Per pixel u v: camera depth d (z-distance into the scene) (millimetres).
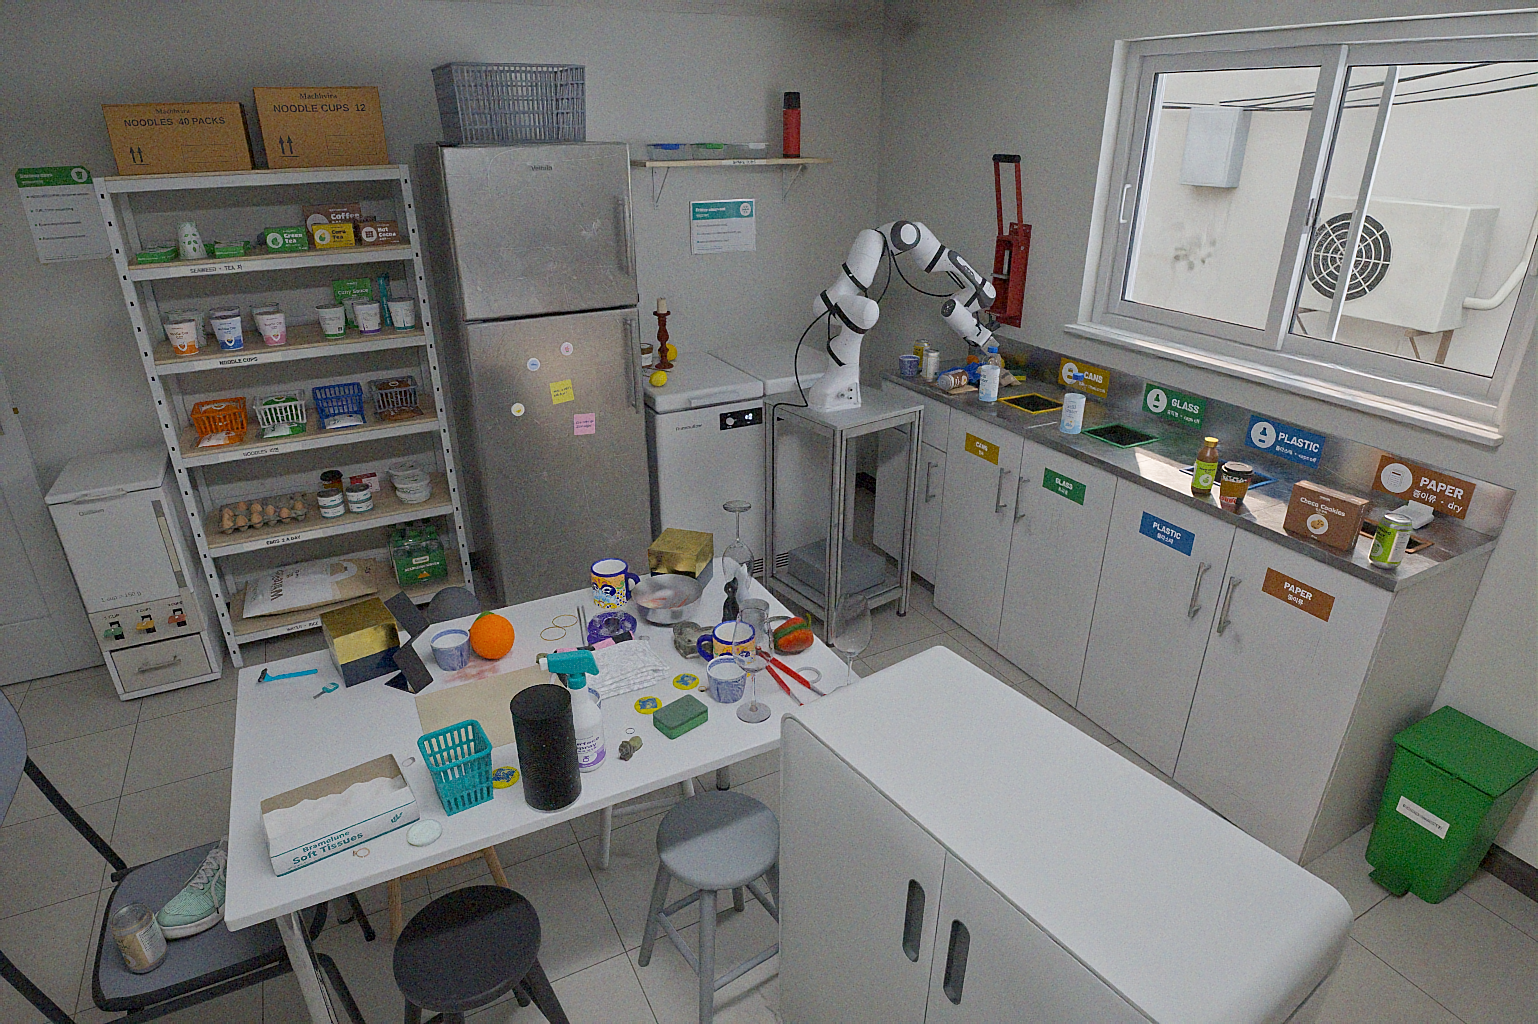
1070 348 3229
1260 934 1072
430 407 3280
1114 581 2643
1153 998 994
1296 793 2213
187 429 3058
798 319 4163
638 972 2004
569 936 2095
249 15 2758
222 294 3017
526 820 1452
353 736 1651
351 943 2067
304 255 2771
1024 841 1224
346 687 1793
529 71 3043
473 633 1854
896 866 1341
